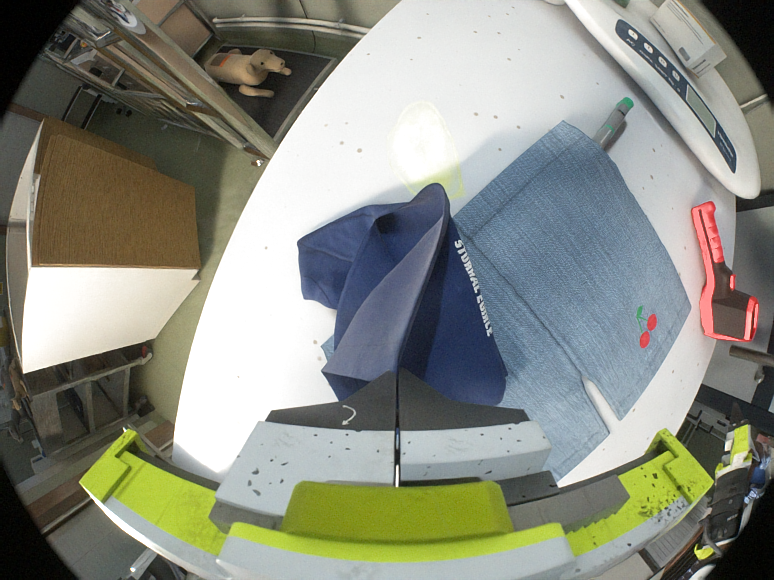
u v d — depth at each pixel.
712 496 0.085
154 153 1.122
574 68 0.217
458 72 0.227
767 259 0.214
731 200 0.200
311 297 0.239
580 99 0.220
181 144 1.109
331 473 0.050
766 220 0.209
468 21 0.221
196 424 0.262
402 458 0.055
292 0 0.689
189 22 0.755
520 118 0.227
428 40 0.226
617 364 0.229
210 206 1.111
